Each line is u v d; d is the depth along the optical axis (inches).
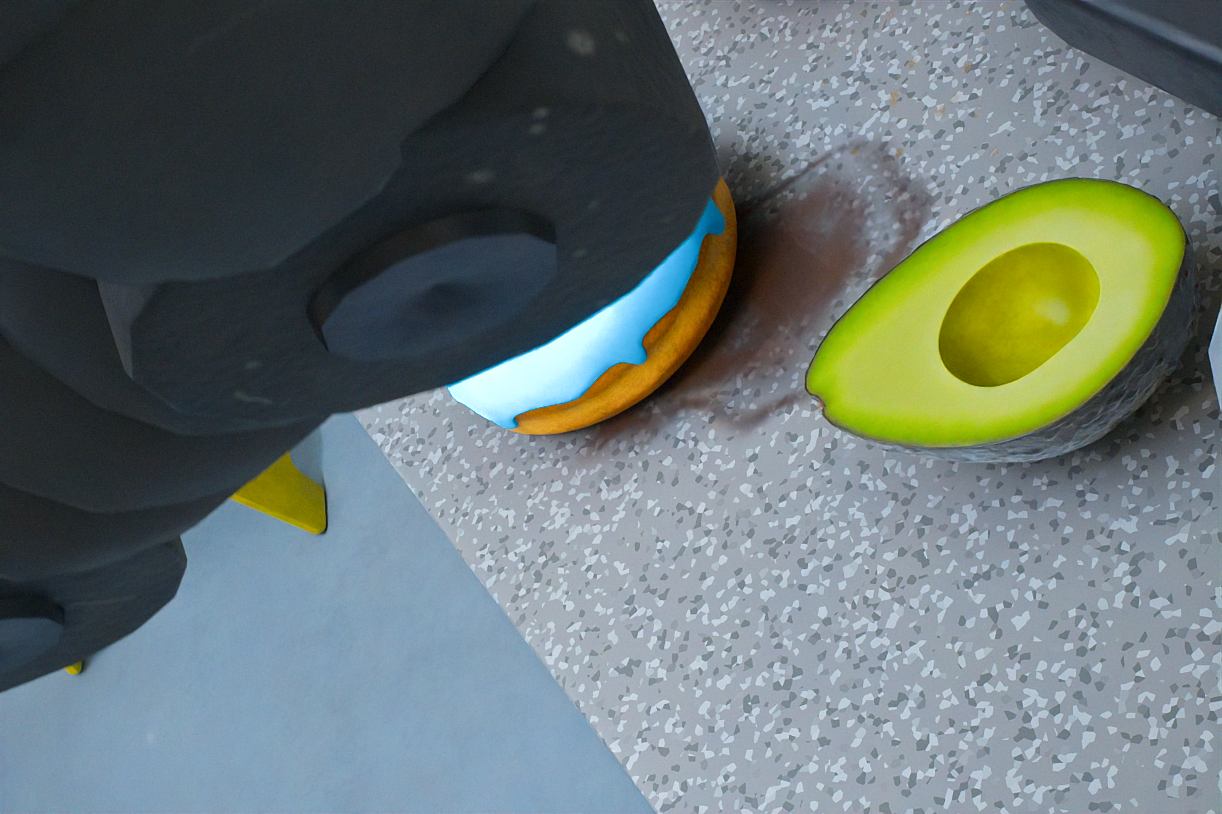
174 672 83.59
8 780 86.61
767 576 20.48
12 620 2.18
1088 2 19.55
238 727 79.67
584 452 22.87
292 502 81.69
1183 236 17.62
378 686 76.18
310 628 79.99
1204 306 18.98
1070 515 18.74
